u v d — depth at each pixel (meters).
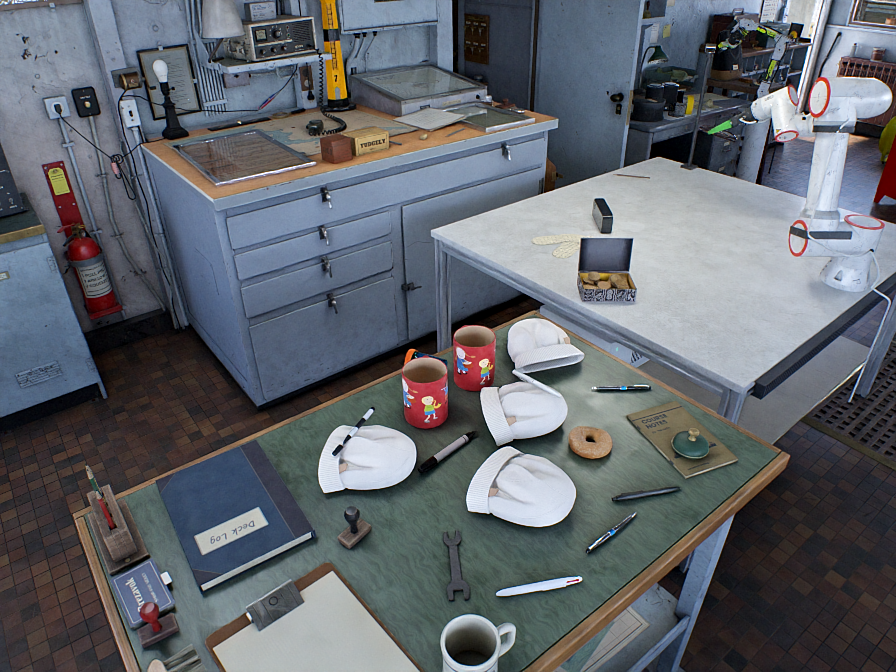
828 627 1.836
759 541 2.114
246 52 2.755
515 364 1.498
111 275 3.064
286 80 3.207
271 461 1.267
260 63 2.740
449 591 1.003
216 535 1.082
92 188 2.862
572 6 3.790
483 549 1.078
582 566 1.044
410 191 2.687
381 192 2.598
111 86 2.646
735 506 1.158
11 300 2.413
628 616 1.574
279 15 2.985
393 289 2.865
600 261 2.001
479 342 1.480
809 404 2.360
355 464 1.191
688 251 2.237
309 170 2.389
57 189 2.761
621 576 1.026
